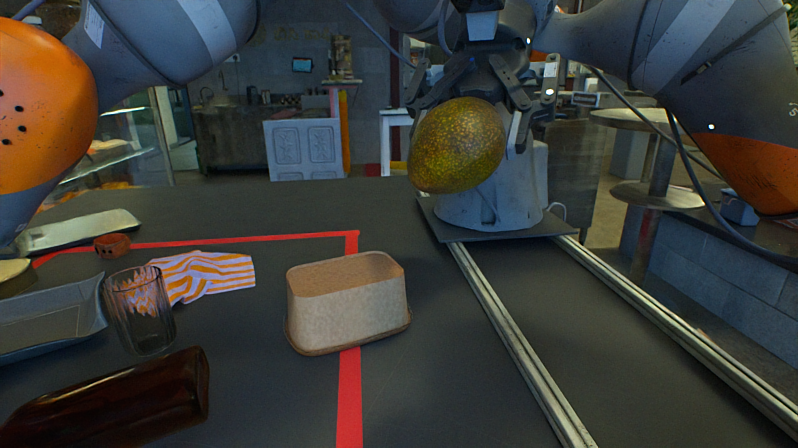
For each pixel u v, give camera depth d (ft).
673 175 15.167
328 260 1.800
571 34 1.490
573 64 17.145
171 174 6.955
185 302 1.952
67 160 1.182
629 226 8.481
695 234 6.728
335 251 2.507
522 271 2.207
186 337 1.693
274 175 11.192
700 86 1.200
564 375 1.439
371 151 17.907
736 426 1.200
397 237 2.705
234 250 2.549
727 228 1.408
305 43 16.000
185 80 1.367
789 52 1.109
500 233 2.514
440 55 24.930
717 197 7.679
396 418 1.274
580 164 8.307
